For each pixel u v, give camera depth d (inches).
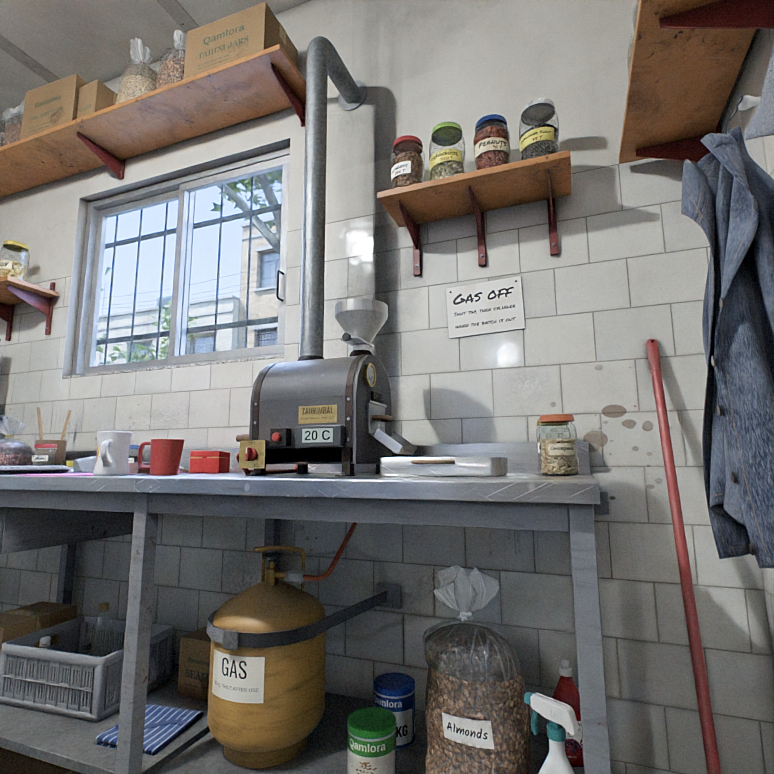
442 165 58.18
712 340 33.91
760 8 35.52
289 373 51.96
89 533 64.10
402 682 50.77
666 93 45.87
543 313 58.72
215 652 47.25
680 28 37.49
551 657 53.17
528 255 60.38
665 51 41.18
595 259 57.40
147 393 80.44
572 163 59.99
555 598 53.85
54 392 88.88
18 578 85.45
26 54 89.61
